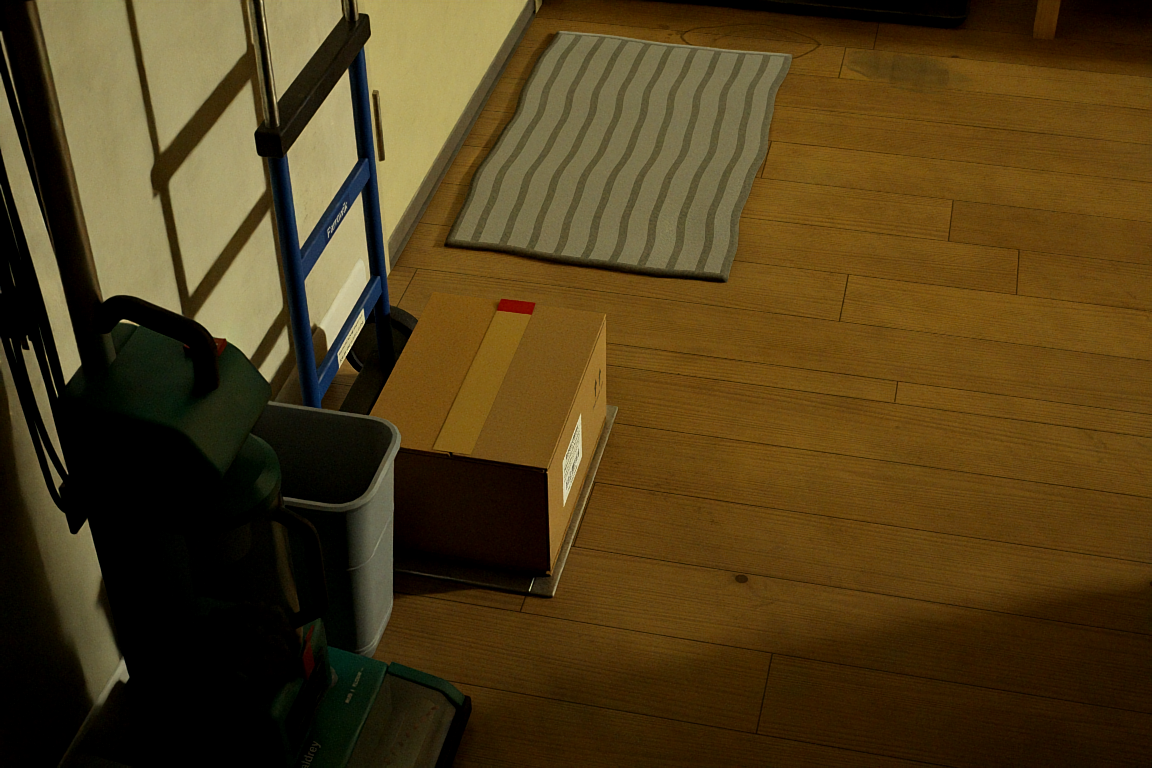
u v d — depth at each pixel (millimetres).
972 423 2366
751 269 2667
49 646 1756
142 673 1685
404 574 2147
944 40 3266
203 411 1487
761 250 2708
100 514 1553
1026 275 2645
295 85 1913
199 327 1465
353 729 1849
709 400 2413
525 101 3082
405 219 2719
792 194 2838
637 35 3297
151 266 1872
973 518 2214
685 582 2130
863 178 2875
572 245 2712
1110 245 2708
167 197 1888
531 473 2031
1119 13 3350
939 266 2667
